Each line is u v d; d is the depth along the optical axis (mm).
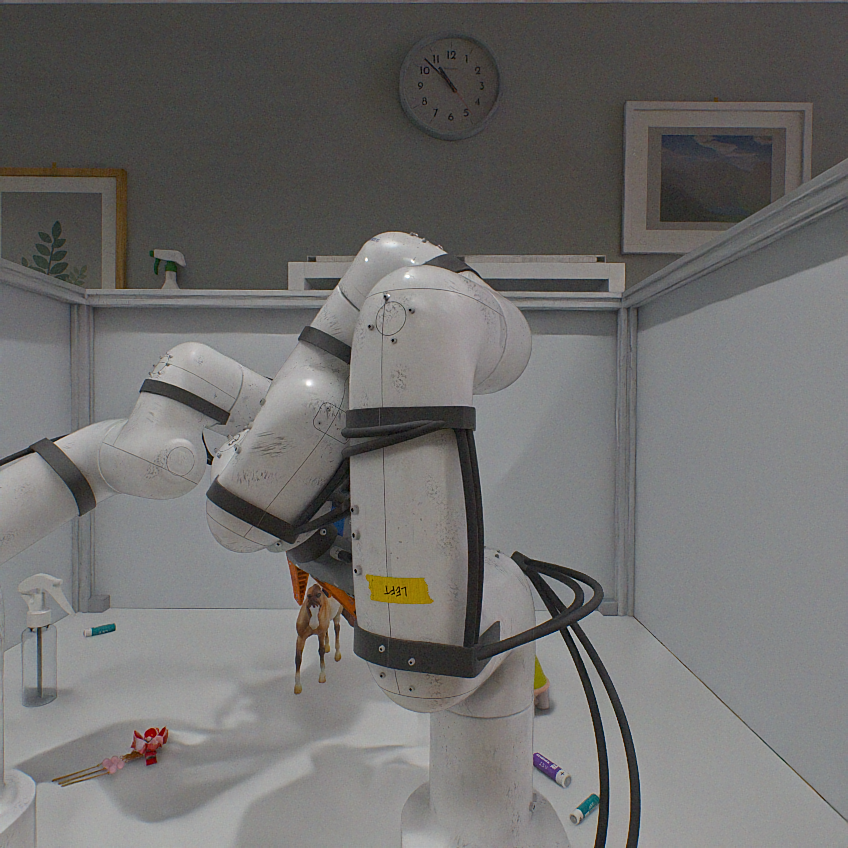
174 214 1755
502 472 1176
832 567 597
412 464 334
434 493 332
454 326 339
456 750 430
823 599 610
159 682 859
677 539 958
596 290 1441
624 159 1722
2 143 1757
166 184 1754
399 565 337
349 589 552
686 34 1729
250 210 1753
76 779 632
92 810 583
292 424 451
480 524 328
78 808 586
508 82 1737
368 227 1750
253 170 1750
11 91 1754
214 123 1749
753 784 631
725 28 1728
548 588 446
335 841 543
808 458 635
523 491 1177
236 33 1743
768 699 705
